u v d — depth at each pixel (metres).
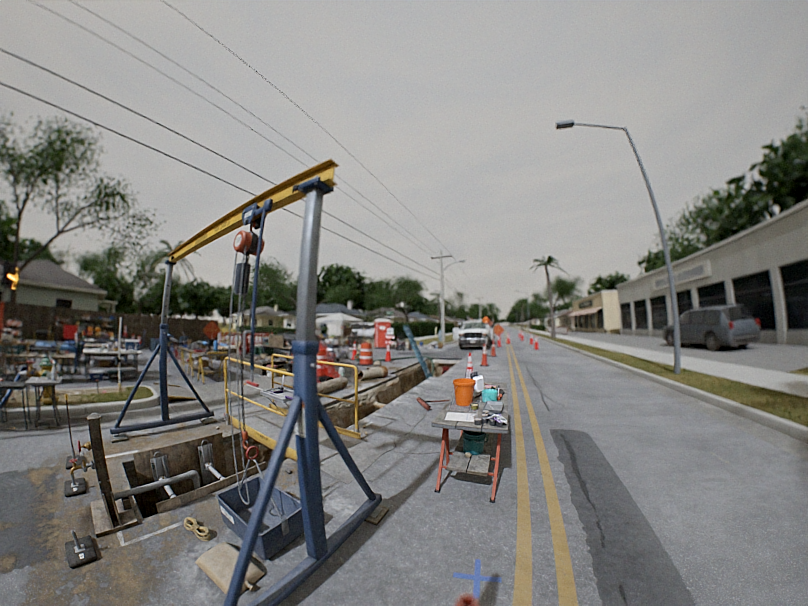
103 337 5.179
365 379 7.126
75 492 0.834
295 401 1.136
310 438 1.136
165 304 2.749
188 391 4.353
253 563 0.927
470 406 2.405
